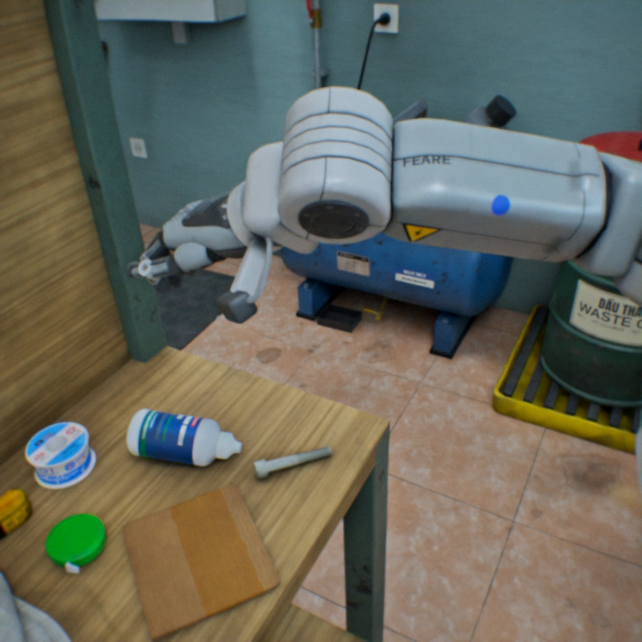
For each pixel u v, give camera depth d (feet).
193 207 1.299
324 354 7.091
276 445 2.026
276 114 7.880
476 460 5.689
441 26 6.380
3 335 1.900
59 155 1.924
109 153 2.009
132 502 1.856
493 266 6.287
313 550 1.731
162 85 8.523
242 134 8.294
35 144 1.837
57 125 1.890
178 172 9.208
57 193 1.953
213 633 1.511
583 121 6.187
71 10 1.741
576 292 5.561
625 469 5.526
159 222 9.966
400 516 5.209
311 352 7.132
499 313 7.646
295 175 0.964
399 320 7.603
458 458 5.716
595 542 4.917
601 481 5.428
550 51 6.002
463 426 6.054
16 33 1.680
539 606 4.493
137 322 2.321
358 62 7.011
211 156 8.746
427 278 6.439
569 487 5.391
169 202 9.623
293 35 7.221
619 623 4.330
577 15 5.715
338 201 0.962
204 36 7.803
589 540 4.937
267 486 1.886
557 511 5.188
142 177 9.629
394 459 5.733
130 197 2.138
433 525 5.124
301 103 1.012
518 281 7.437
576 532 5.007
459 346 7.121
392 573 4.776
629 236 1.038
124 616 1.553
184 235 1.248
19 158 1.801
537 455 5.712
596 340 5.576
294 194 0.959
